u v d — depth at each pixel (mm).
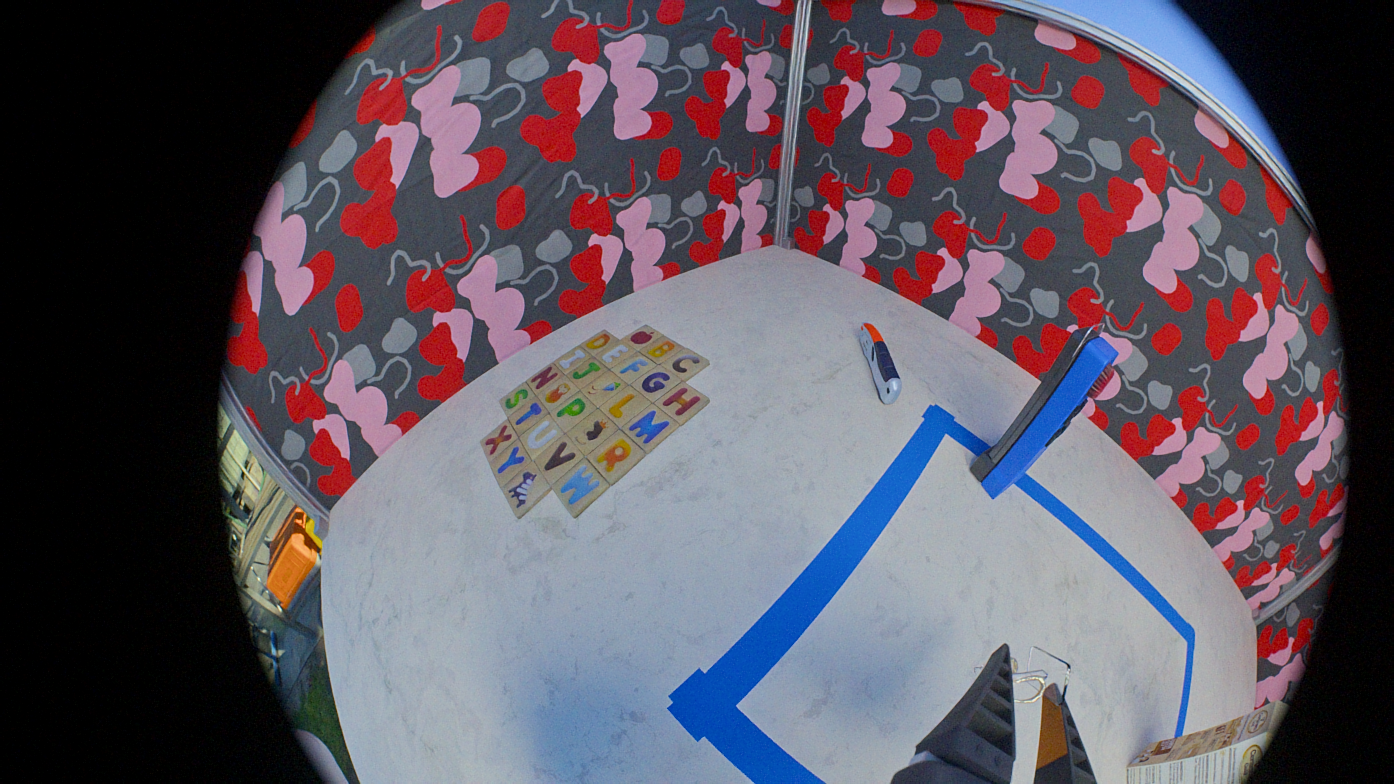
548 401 388
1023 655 237
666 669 223
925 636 257
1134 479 407
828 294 654
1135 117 152
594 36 214
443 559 229
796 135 608
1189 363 278
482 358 409
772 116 556
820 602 275
